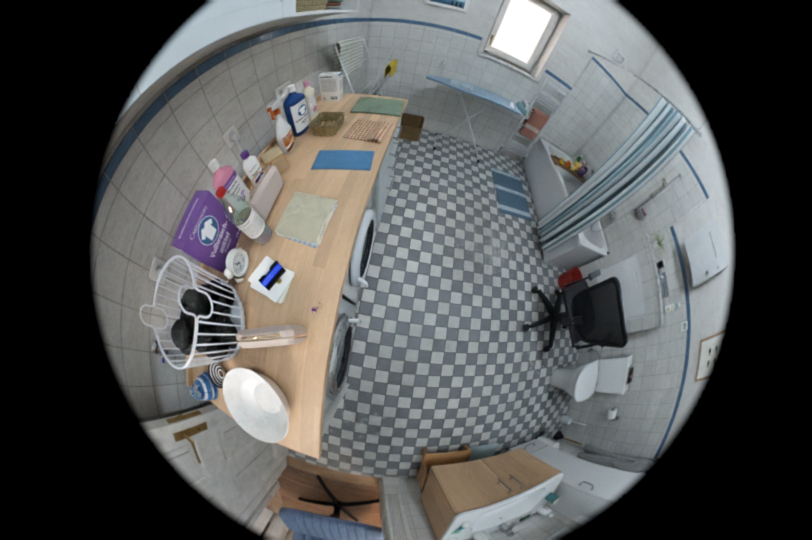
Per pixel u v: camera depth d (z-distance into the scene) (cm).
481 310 149.0
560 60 83.6
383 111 88.7
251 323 42.3
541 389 125.9
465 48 113.3
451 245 166.9
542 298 152.1
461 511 23.6
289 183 62.7
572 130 159.7
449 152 217.2
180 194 28.0
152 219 16.5
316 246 55.5
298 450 28.4
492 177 213.8
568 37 50.5
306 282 51.1
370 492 65.0
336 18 53.1
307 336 45.4
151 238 16.9
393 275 148.4
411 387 117.7
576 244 132.9
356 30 83.3
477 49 111.0
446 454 86.3
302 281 50.9
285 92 63.2
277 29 26.4
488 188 204.2
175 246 23.3
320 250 55.5
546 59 92.1
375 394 111.5
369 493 64.1
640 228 91.7
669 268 51.1
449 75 149.5
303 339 41.7
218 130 35.8
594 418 74.7
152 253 17.7
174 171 22.0
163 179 17.9
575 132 159.9
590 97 102.9
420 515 32.8
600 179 91.0
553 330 137.8
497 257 170.8
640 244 83.2
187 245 26.1
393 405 109.9
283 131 57.9
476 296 153.0
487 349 136.9
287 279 49.3
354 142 76.0
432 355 129.7
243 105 42.1
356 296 123.7
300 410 35.7
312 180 64.7
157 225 19.3
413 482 73.5
